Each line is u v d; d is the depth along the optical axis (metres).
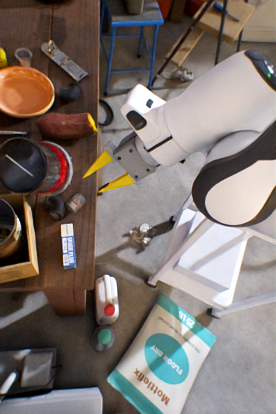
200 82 0.406
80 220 0.713
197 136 0.428
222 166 0.361
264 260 1.781
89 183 0.758
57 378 1.403
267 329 1.621
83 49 0.945
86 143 0.807
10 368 1.304
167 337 1.453
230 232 1.466
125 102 0.439
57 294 0.979
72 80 0.890
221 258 1.403
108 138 1.999
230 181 0.357
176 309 1.550
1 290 0.646
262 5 2.346
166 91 2.242
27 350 1.336
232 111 0.389
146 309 1.573
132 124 0.451
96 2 1.035
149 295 1.604
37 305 1.513
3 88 0.831
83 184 0.754
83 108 0.854
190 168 1.988
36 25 0.954
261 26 2.472
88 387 1.386
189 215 1.590
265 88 0.368
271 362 1.558
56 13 0.987
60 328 1.484
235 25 1.810
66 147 0.793
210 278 1.355
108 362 1.453
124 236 1.724
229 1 1.886
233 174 0.353
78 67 0.900
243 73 0.370
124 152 0.500
